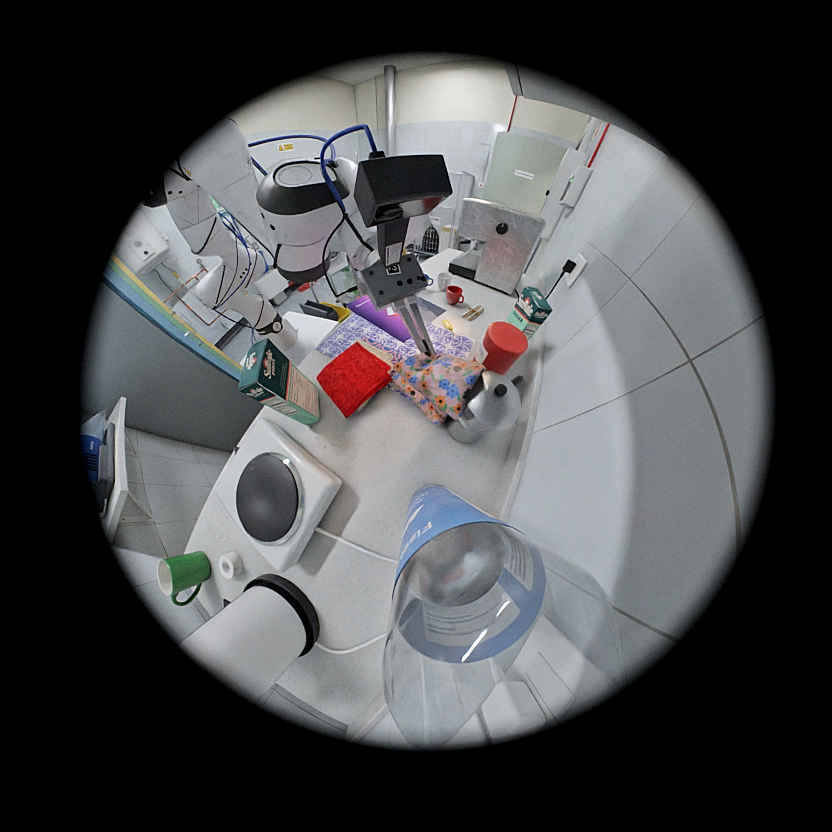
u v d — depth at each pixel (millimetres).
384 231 115
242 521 162
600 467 119
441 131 916
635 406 103
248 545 190
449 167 1360
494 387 199
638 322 115
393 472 288
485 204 339
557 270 471
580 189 334
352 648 131
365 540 232
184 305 863
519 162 937
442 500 130
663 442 67
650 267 93
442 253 739
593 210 245
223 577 142
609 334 164
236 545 183
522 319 318
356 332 430
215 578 134
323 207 112
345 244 163
